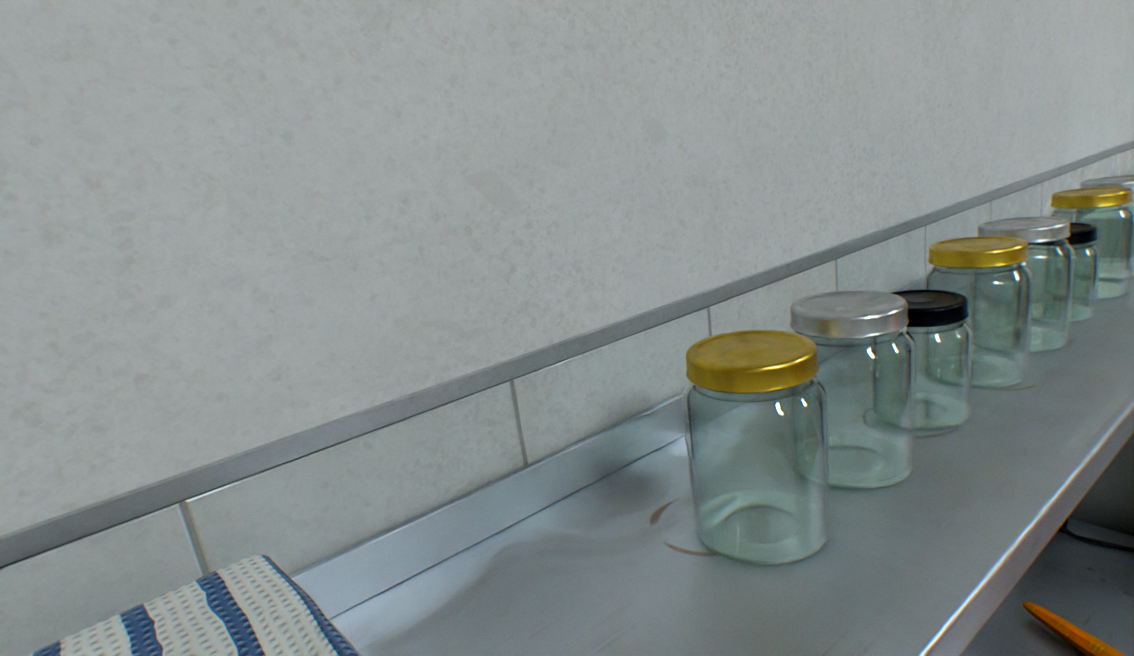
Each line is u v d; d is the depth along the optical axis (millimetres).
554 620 342
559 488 462
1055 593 962
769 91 562
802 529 382
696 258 531
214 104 310
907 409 437
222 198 317
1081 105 1067
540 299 441
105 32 281
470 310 409
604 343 475
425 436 398
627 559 385
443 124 383
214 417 327
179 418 317
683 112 502
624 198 476
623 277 485
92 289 289
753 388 335
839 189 648
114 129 287
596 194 459
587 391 473
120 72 286
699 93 510
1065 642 874
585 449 473
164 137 299
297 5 326
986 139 851
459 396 406
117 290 295
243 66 315
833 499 414
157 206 301
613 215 471
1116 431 451
